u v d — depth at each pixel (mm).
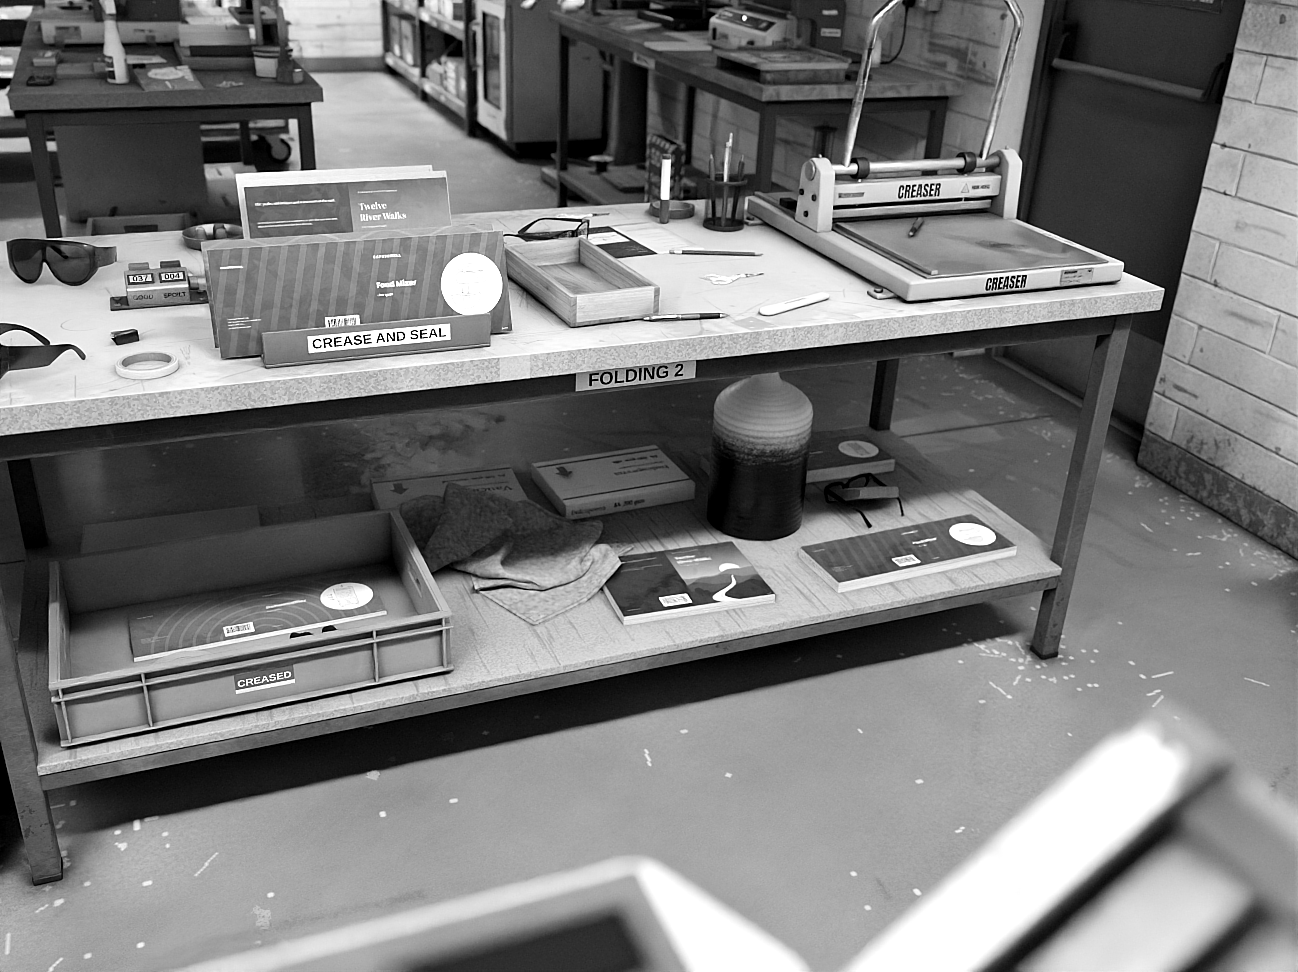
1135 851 304
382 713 2027
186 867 1967
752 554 2487
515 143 6719
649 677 2475
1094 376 2325
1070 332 2230
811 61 3720
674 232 2443
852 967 1838
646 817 2111
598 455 2786
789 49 3957
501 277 1863
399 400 1804
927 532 2552
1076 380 3892
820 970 1831
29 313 1884
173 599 2235
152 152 4471
